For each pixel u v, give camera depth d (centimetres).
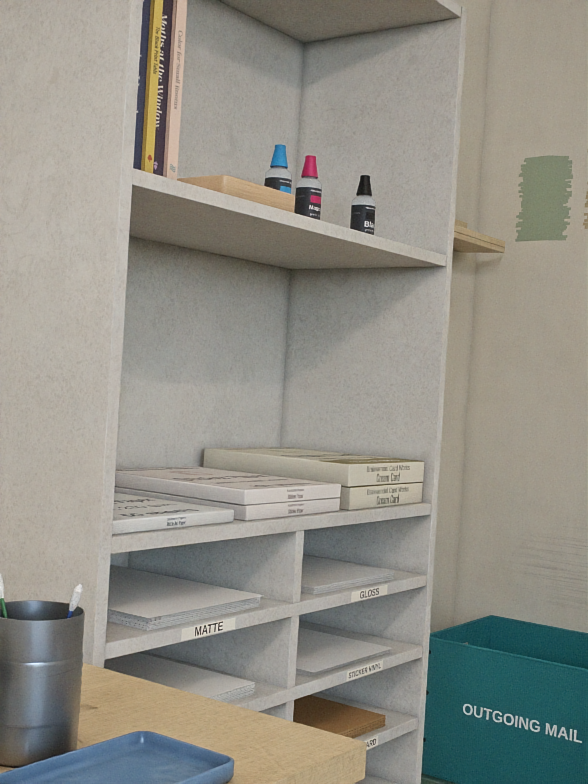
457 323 249.8
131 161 117.6
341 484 159.2
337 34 187.6
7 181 127.3
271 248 166.0
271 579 148.9
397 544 179.6
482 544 252.5
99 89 118.7
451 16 175.4
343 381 186.7
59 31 122.8
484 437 253.0
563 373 242.2
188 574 157.6
